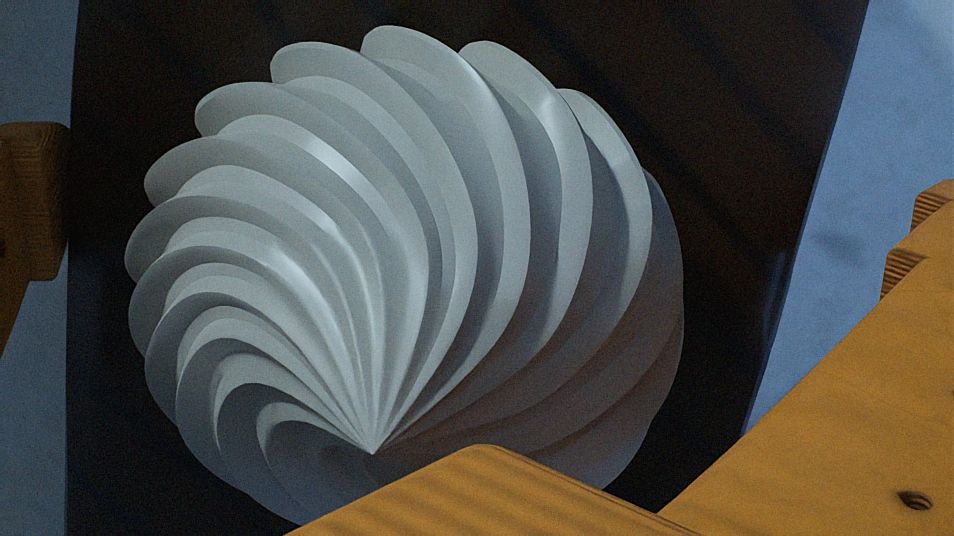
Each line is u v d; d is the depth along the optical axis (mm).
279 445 89
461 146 84
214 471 98
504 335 83
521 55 98
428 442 83
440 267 82
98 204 107
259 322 84
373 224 83
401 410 79
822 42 96
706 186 101
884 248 147
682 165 101
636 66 98
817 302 150
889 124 141
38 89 148
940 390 74
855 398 73
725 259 103
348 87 88
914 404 73
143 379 113
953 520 65
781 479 67
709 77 98
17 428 168
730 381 108
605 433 93
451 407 81
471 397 82
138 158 105
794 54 97
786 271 104
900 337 79
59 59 146
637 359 91
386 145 85
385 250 82
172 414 98
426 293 81
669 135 100
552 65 99
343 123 85
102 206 107
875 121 141
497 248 84
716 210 102
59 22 145
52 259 107
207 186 88
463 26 98
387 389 79
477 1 97
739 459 68
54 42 146
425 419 80
